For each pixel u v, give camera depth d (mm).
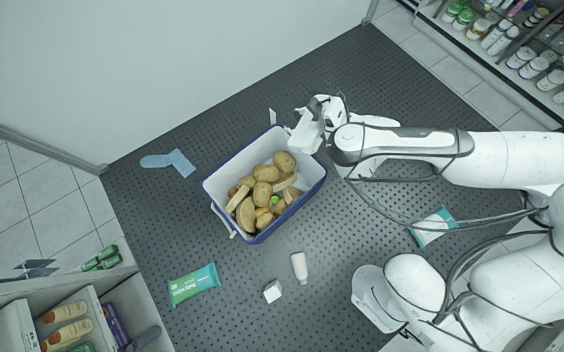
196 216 852
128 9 558
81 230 1588
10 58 504
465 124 963
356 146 406
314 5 897
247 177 805
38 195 1681
